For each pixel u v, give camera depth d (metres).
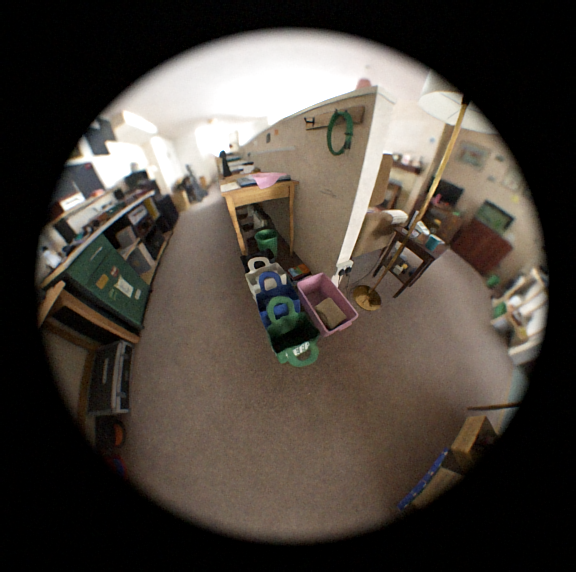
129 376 0.603
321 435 0.538
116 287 0.673
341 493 0.308
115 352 0.587
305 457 0.462
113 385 0.444
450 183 1.400
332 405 0.643
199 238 1.816
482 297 1.072
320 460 0.447
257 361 0.816
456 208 1.593
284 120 0.671
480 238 1.220
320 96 1.757
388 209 2.509
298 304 0.816
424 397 0.583
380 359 0.796
